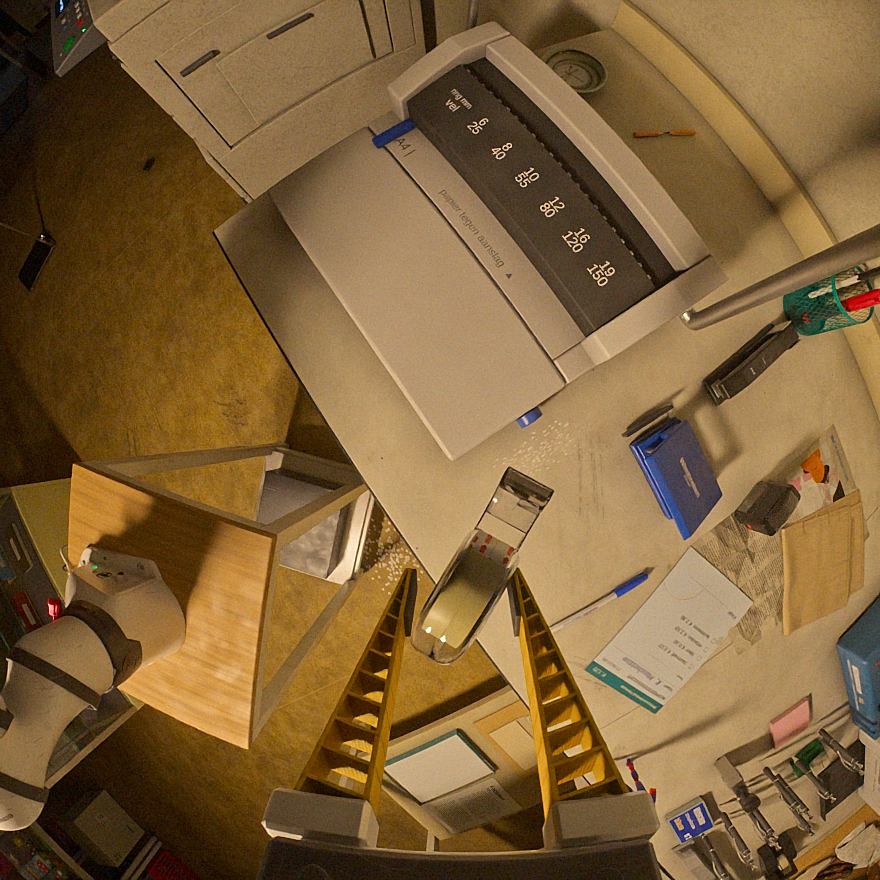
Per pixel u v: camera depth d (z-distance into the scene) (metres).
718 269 0.324
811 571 0.451
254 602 0.501
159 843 1.515
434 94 0.351
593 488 0.461
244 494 1.381
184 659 0.512
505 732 1.136
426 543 0.471
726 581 0.459
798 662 0.464
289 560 1.129
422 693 1.400
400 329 0.408
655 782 0.482
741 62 0.313
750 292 0.264
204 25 0.462
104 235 1.348
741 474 0.453
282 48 0.612
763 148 0.376
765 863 0.446
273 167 0.971
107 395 1.383
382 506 0.472
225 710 0.515
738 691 0.469
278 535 0.514
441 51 0.326
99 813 1.379
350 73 0.801
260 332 1.347
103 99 1.308
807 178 0.357
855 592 0.455
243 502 1.382
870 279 0.356
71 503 0.506
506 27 0.615
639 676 0.471
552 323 0.402
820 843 0.502
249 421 1.365
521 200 0.358
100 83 1.302
